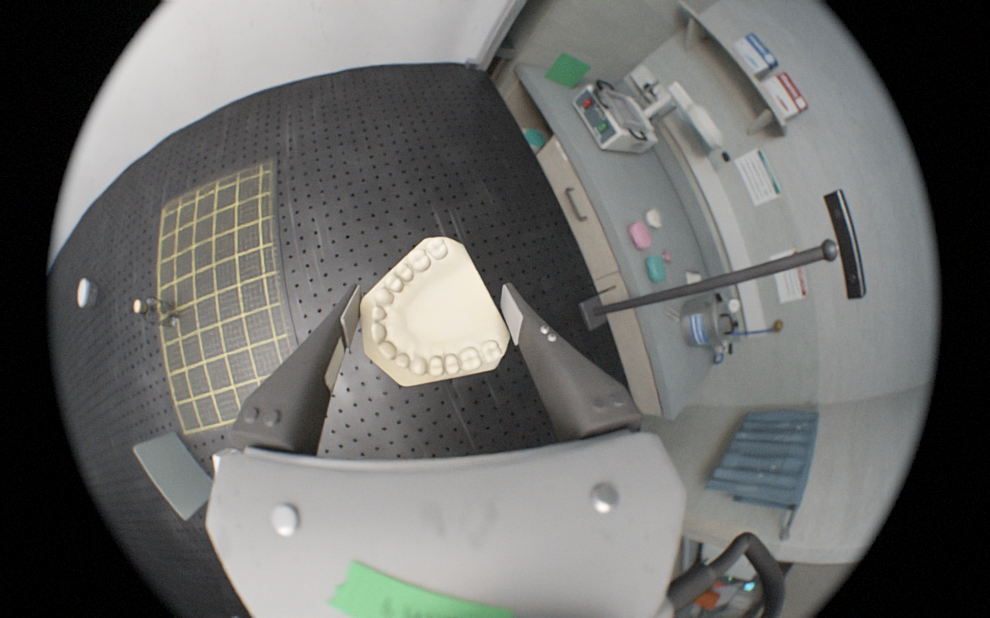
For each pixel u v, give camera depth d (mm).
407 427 380
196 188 269
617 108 675
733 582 389
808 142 359
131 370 160
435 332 119
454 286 124
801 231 519
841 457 235
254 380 294
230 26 129
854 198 258
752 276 247
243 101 316
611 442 54
